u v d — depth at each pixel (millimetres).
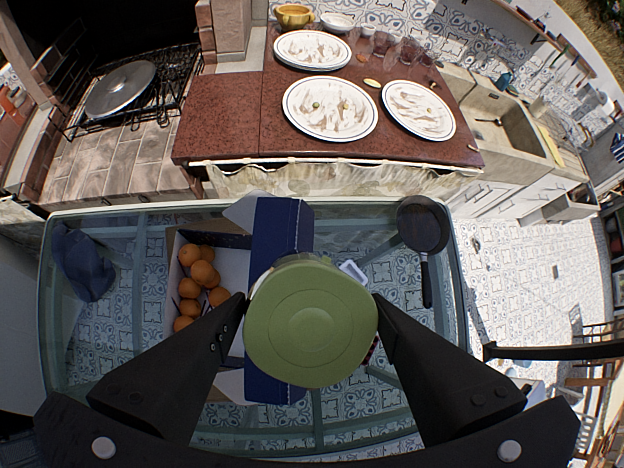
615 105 751
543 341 1470
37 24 306
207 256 619
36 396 664
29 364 676
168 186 705
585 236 1987
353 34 836
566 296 1649
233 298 128
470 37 829
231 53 718
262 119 624
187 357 71
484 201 1361
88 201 687
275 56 725
